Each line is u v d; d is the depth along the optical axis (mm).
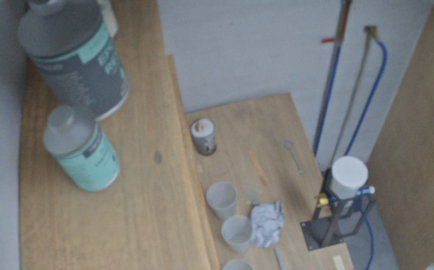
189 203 490
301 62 1376
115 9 596
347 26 1233
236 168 1376
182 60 1221
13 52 531
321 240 1304
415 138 1644
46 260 468
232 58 1276
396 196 2014
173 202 490
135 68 553
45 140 403
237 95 1477
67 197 492
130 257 470
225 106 1449
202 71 1300
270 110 1446
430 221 1726
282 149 1399
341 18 1190
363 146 2101
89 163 435
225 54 1249
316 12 1146
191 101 1439
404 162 1817
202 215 831
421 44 1338
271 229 1290
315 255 1294
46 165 506
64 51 390
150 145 513
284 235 1311
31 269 465
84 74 437
